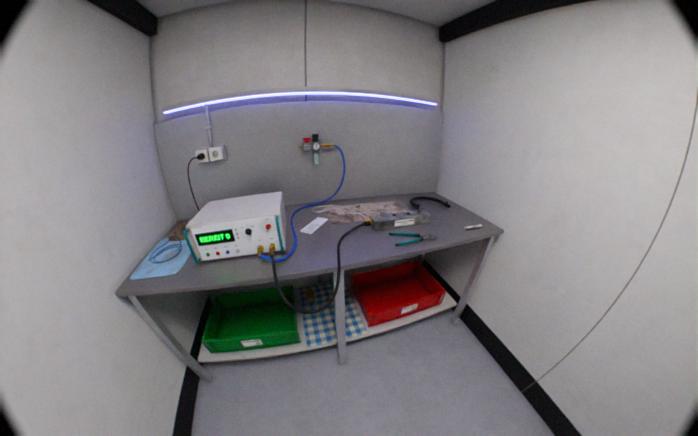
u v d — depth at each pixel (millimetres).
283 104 1004
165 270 647
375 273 1538
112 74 420
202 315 1256
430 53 1131
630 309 339
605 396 336
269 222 736
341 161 1264
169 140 867
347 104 1106
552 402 601
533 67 609
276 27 831
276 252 810
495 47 758
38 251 193
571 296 623
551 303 729
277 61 939
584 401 427
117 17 306
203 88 871
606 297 452
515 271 964
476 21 747
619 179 386
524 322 886
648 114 212
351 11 883
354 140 1224
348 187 1360
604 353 410
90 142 395
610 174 420
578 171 559
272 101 1046
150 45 608
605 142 412
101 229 479
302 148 1151
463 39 937
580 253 587
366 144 1257
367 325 1238
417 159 1411
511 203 957
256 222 720
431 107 1338
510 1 504
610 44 237
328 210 1210
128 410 350
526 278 889
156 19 530
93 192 437
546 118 646
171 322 860
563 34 395
